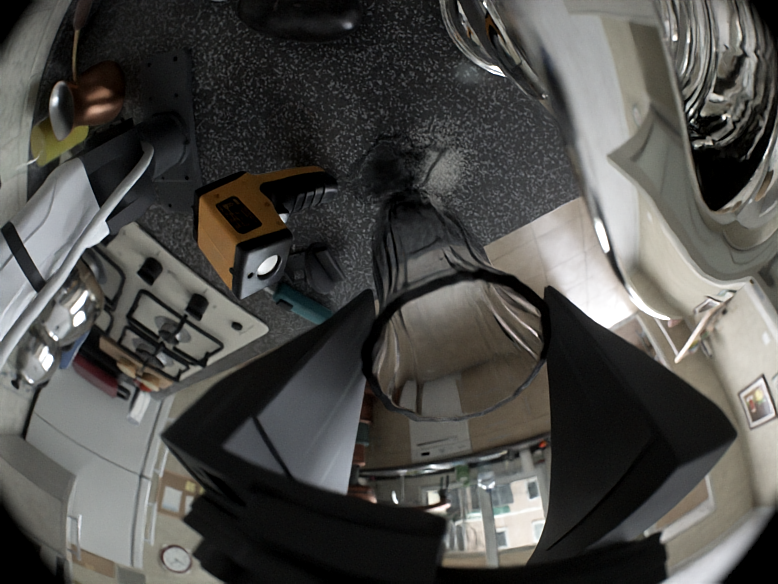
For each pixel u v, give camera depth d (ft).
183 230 0.998
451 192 0.956
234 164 0.828
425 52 0.620
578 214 4.335
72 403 1.664
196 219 0.477
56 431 1.189
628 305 6.583
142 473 2.150
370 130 0.791
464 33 0.526
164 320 1.412
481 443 6.246
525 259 5.099
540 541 0.180
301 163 0.855
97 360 1.752
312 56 0.612
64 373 1.727
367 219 1.027
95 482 1.349
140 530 1.463
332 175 0.895
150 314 1.389
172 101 0.596
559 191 0.942
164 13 0.380
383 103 0.731
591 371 0.170
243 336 1.532
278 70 0.628
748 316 2.272
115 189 0.386
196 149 0.760
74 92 0.301
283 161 0.843
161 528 2.800
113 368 1.892
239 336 1.533
